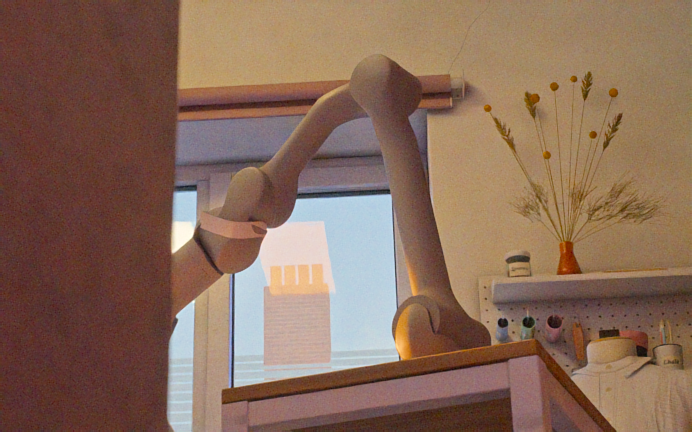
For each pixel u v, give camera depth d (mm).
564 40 3736
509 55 3727
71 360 381
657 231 3478
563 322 3365
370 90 1717
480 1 3807
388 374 1328
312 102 3676
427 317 1518
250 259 1832
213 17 3840
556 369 1336
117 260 418
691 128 3597
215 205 3849
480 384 1288
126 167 435
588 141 3600
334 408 1338
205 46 3800
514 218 3519
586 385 2969
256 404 1373
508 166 3583
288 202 1818
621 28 3741
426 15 3798
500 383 1281
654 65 3685
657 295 3377
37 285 370
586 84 3610
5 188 363
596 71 3688
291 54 3772
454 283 3453
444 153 3611
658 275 3268
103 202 416
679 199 3512
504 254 3478
